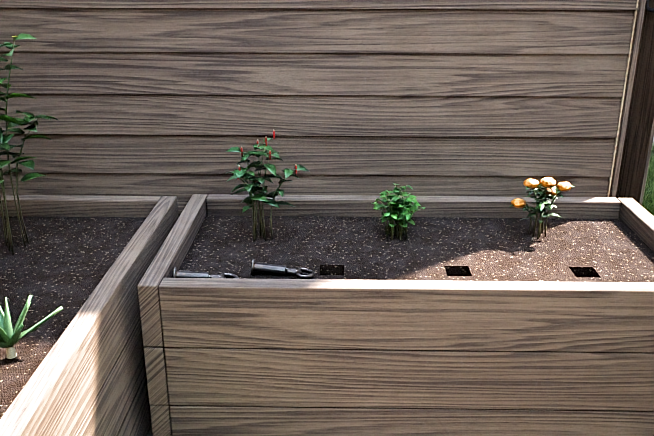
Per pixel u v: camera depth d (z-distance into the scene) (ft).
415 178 6.935
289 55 6.534
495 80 6.573
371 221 6.575
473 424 5.287
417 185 6.956
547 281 5.012
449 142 6.801
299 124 6.747
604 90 6.584
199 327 5.034
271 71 6.581
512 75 6.556
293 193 7.001
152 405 5.291
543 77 6.557
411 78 6.580
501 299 4.916
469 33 6.430
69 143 6.866
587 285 4.952
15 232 6.298
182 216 6.217
